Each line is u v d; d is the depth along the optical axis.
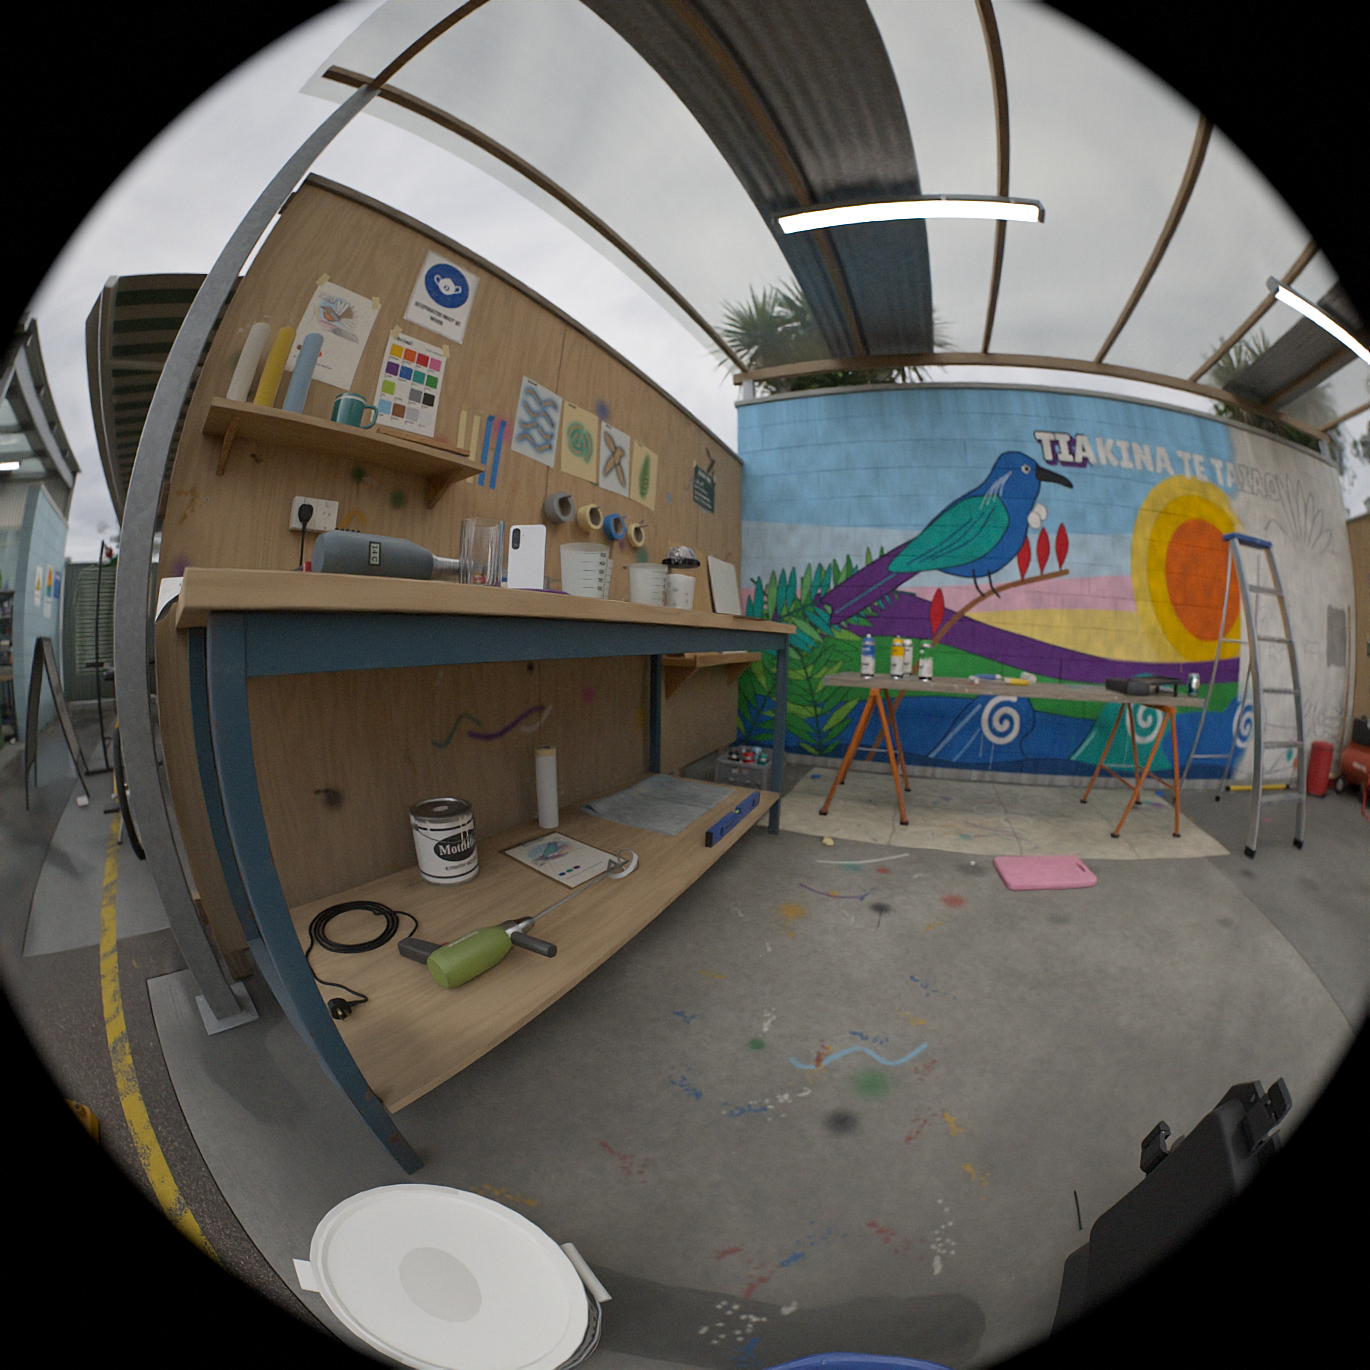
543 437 1.472
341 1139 0.338
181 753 0.549
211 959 0.479
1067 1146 0.303
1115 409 1.888
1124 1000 0.600
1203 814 1.418
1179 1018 0.437
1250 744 1.522
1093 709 2.188
